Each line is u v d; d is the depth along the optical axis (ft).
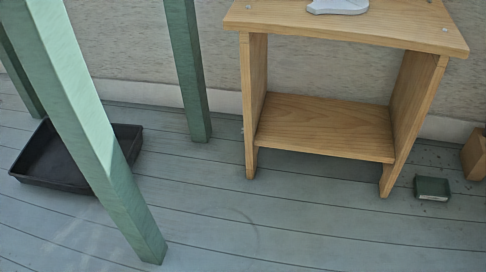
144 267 2.247
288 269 2.217
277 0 1.867
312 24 1.650
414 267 2.154
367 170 2.780
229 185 2.731
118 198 1.607
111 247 2.355
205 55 2.909
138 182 2.776
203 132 2.961
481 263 2.108
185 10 2.114
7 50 2.746
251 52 1.931
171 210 2.578
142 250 2.094
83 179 2.792
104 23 2.855
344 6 1.729
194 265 2.258
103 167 1.430
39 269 2.204
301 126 2.535
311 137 2.452
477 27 2.138
